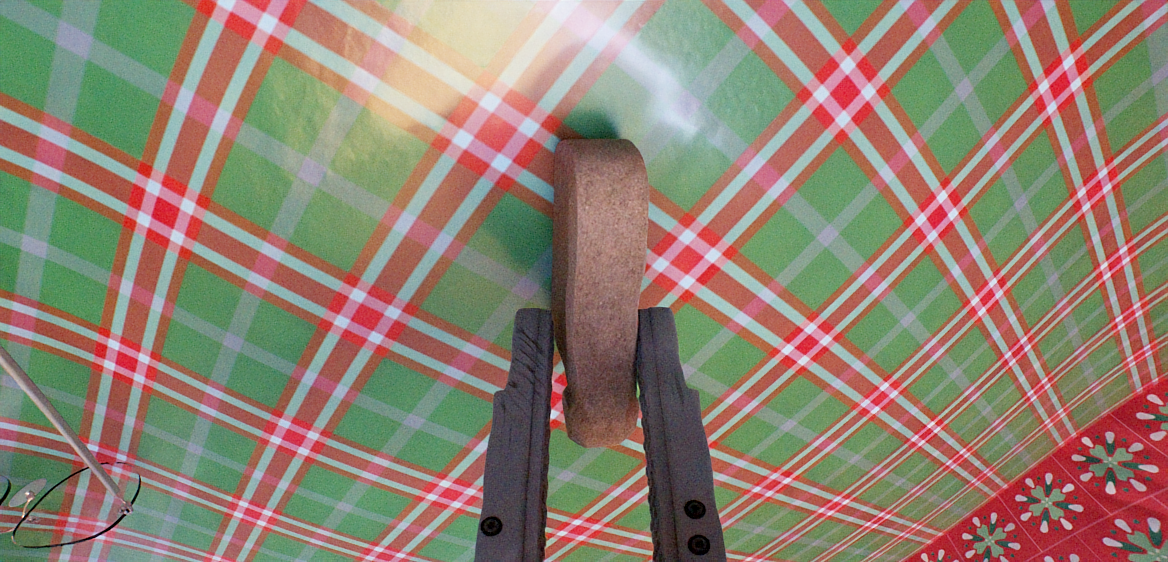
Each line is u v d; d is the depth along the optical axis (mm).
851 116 179
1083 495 391
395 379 214
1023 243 236
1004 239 231
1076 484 399
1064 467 412
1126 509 366
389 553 295
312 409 217
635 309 160
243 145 149
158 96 132
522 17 144
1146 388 386
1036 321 280
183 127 140
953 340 269
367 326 197
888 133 185
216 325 184
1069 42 171
